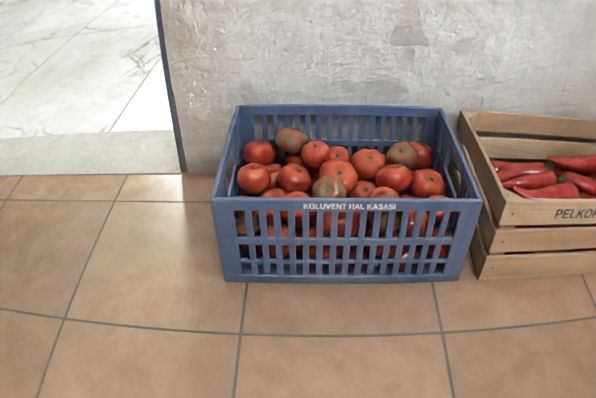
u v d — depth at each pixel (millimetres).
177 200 987
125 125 1246
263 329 733
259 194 924
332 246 751
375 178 860
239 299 781
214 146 1015
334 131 986
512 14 795
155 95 1385
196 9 813
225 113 961
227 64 888
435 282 804
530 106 925
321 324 741
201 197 994
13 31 2226
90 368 657
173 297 781
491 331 714
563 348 671
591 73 859
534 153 968
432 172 863
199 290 795
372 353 695
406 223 717
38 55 1804
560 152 963
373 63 883
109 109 1328
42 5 2669
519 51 845
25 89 1510
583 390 602
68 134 1215
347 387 649
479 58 862
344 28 838
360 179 942
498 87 901
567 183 808
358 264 778
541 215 700
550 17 789
